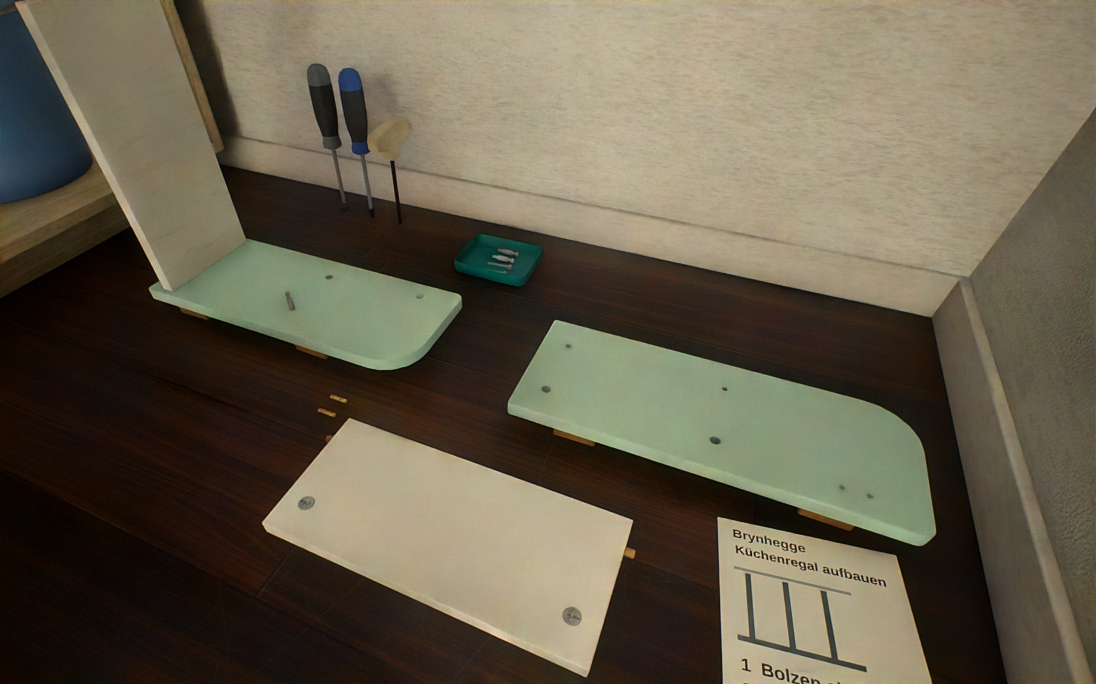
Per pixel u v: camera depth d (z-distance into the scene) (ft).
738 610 1.419
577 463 1.762
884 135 1.970
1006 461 1.538
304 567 1.514
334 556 1.485
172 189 2.101
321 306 2.162
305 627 1.398
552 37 2.203
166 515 1.634
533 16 2.181
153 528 1.603
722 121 2.152
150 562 1.527
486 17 2.254
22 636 1.386
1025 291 1.765
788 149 2.122
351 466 1.693
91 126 1.774
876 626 1.389
